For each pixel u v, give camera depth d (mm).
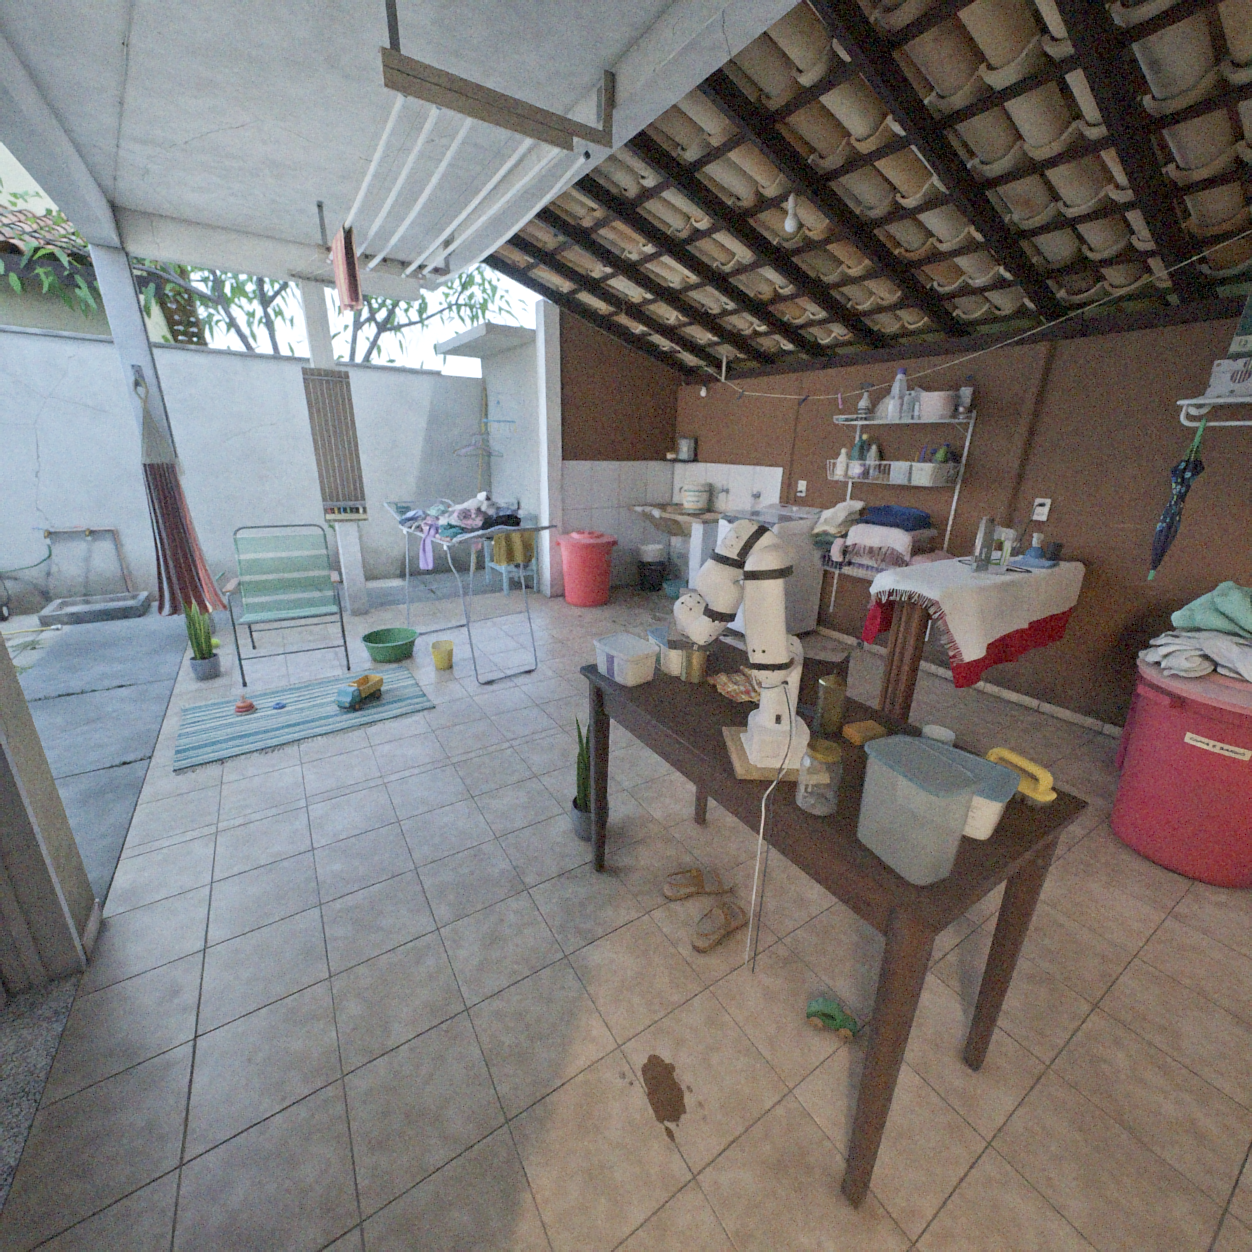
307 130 2435
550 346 4701
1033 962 1668
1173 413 2620
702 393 5134
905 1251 1074
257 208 3290
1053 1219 1127
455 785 2427
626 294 4409
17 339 4114
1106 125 1861
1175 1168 1215
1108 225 2418
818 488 4305
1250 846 1907
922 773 888
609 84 1963
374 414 5453
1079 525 2971
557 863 1993
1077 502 2963
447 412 5811
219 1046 1392
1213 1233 1122
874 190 2574
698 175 2799
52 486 4408
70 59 2059
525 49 1892
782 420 4499
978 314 3268
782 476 4584
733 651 1911
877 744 968
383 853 2026
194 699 3162
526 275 4408
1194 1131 1280
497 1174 1162
